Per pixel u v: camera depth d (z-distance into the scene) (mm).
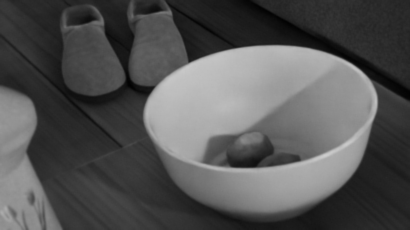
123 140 1483
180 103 678
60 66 1705
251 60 698
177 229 632
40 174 1424
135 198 665
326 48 1675
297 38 1716
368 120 601
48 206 576
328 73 679
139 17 1677
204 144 684
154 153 711
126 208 657
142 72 1580
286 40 1713
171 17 1707
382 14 1366
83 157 1452
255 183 574
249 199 585
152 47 1619
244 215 602
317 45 1687
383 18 1368
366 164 676
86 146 1478
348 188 654
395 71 1385
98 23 1682
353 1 1415
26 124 533
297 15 1555
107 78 1577
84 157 1452
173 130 669
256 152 654
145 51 1610
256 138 662
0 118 527
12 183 545
